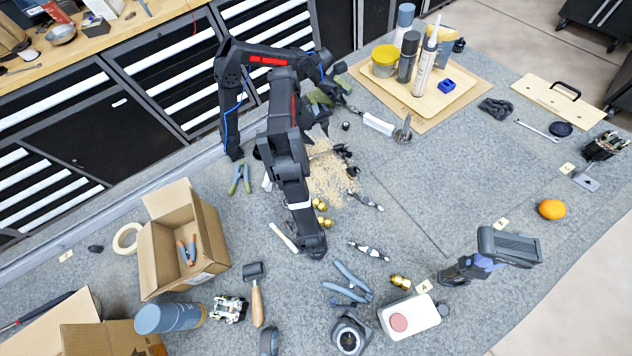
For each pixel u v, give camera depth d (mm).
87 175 1749
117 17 1364
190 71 1618
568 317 1257
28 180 1568
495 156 855
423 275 713
